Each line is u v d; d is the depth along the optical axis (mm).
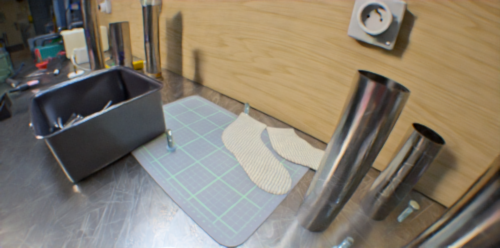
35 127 186
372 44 275
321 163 201
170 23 578
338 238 228
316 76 364
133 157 305
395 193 219
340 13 285
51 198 205
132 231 202
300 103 411
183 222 226
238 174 304
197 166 307
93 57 454
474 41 173
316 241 224
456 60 199
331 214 209
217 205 252
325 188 195
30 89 476
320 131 407
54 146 192
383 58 273
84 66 696
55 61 767
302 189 297
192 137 367
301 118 424
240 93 509
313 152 367
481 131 203
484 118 195
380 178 242
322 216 213
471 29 170
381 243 221
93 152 245
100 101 390
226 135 378
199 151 337
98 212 210
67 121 305
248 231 226
